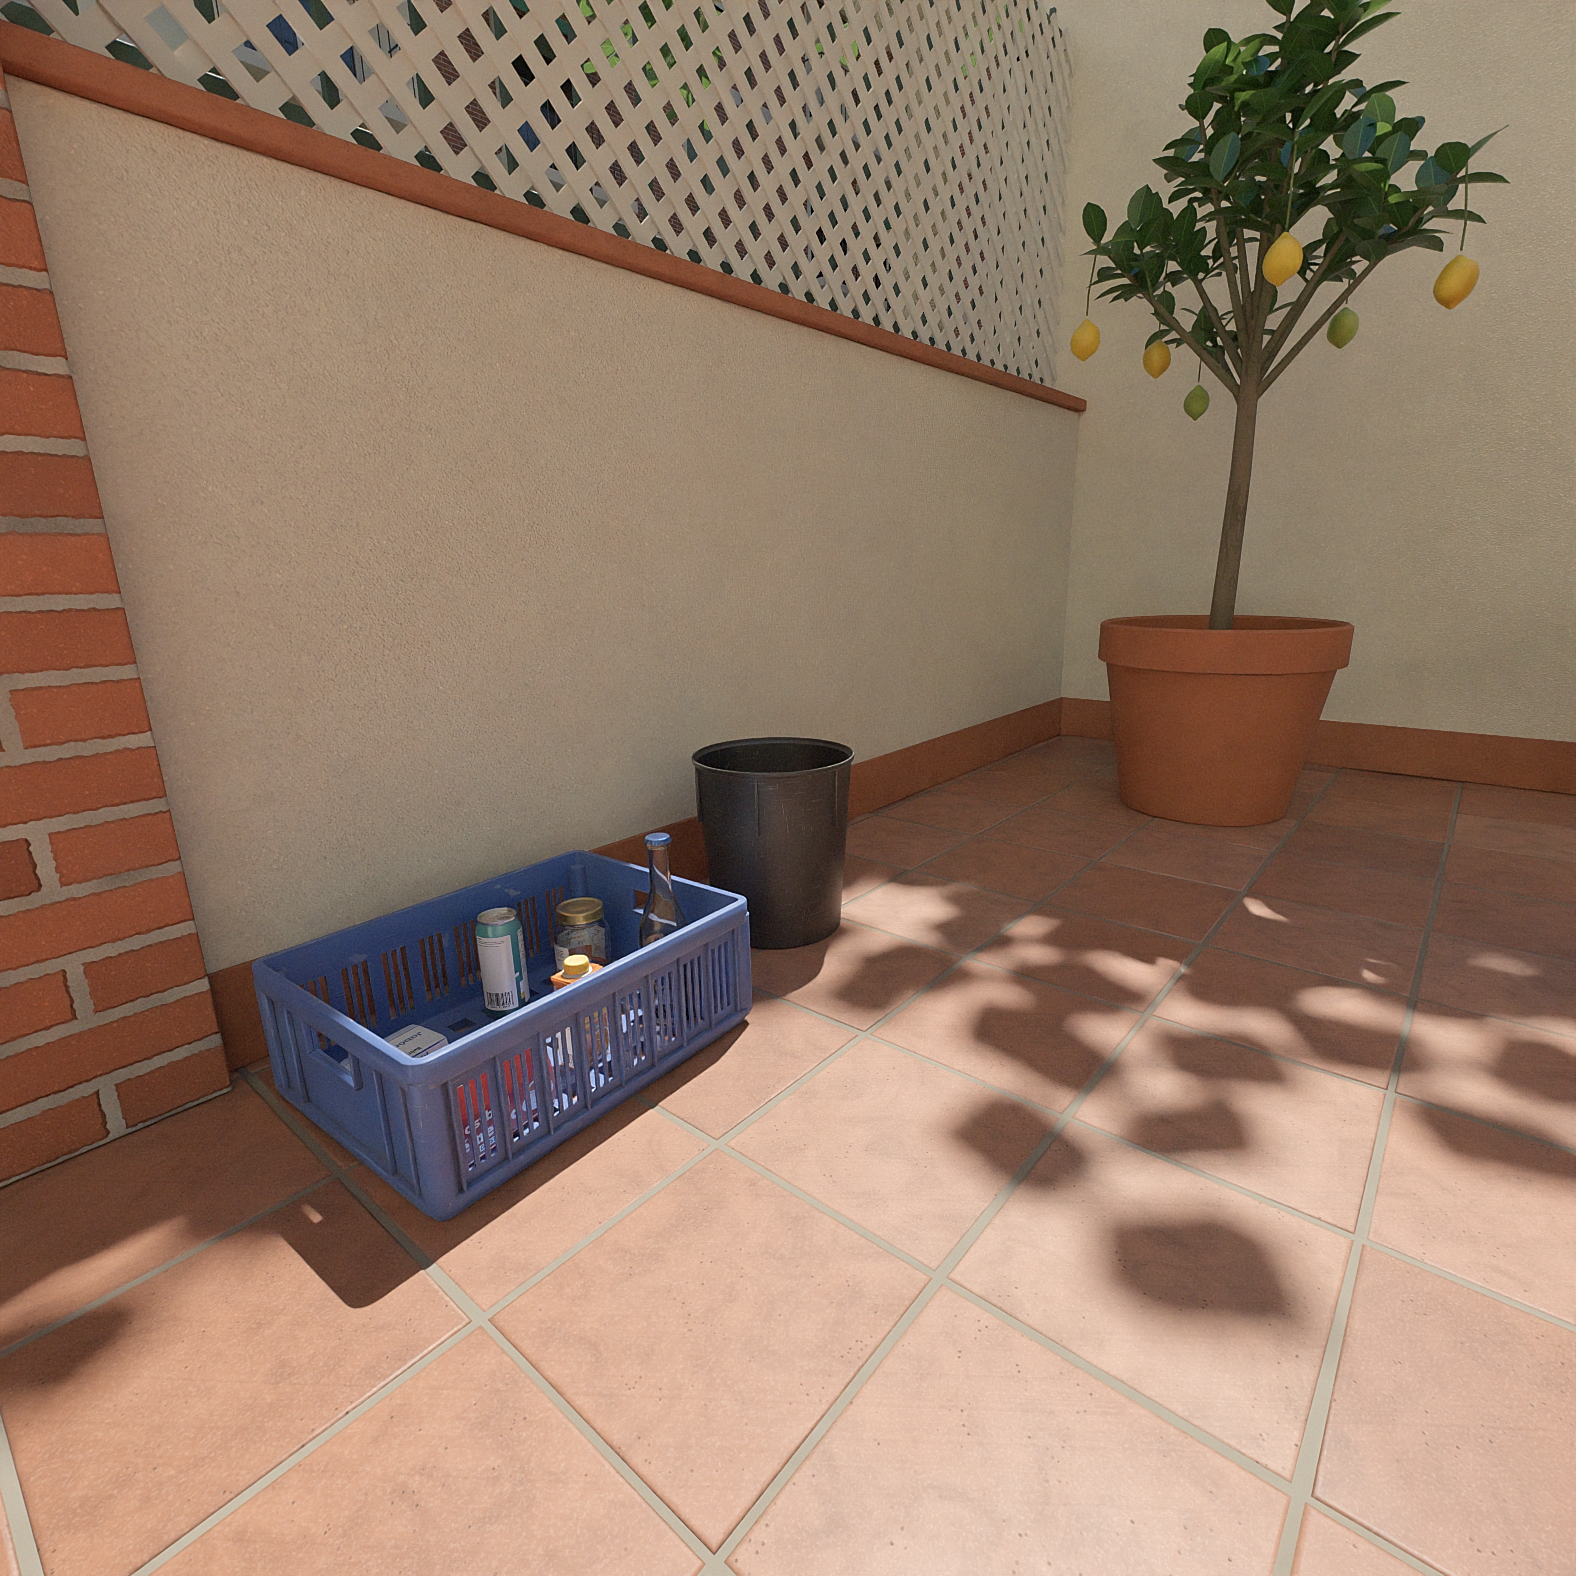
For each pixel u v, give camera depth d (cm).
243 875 91.6
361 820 100.5
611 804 129.6
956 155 186.1
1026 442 217.0
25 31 68.0
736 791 113.0
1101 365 232.8
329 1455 52.4
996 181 201.4
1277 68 152.2
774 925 118.5
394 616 99.8
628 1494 49.8
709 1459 51.7
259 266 84.2
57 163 72.0
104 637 75.4
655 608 130.4
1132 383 228.7
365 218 90.9
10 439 68.8
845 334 153.2
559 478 113.9
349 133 95.4
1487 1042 93.9
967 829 172.2
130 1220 72.0
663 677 133.8
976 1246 67.5
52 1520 49.1
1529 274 175.2
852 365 158.1
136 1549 47.5
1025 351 224.9
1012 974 111.5
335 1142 81.3
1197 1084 87.5
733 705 147.3
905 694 190.5
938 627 197.1
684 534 132.6
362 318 92.2
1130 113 215.5
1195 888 139.1
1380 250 140.4
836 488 160.1
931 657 196.8
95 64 71.4
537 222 103.9
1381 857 151.8
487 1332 60.8
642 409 122.7
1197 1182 73.8
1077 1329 60.0
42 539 71.3
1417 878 141.6
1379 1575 45.2
